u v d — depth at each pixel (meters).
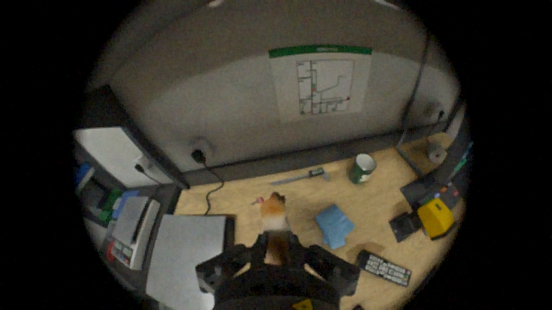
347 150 0.431
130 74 0.172
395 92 0.285
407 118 0.366
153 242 0.286
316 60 0.237
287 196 0.411
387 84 0.269
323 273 0.073
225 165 0.441
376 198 0.321
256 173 0.479
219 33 0.177
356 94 0.300
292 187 0.433
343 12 0.147
